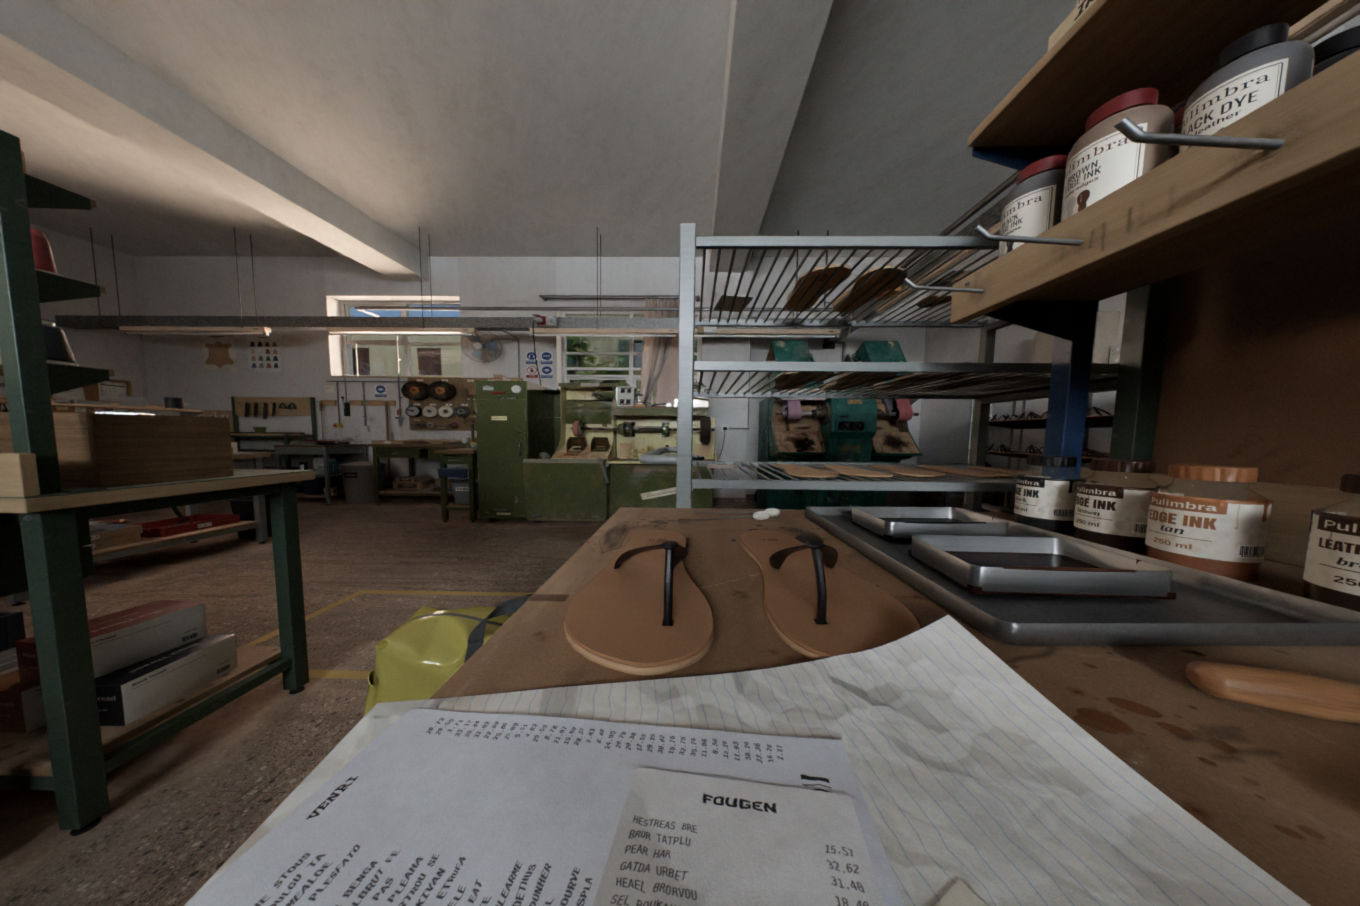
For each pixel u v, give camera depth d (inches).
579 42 78.14
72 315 154.87
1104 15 13.82
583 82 87.04
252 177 104.75
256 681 40.55
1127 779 4.95
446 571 84.56
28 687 32.31
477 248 166.03
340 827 4.40
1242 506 12.00
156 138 90.41
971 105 92.14
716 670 7.45
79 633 28.59
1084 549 13.11
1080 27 14.26
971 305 18.61
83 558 44.21
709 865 4.00
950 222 142.54
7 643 43.29
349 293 176.19
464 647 39.98
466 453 127.53
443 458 129.00
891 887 3.84
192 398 181.54
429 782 4.97
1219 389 18.40
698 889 3.79
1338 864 4.14
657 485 129.25
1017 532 17.90
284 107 94.51
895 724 6.00
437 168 115.87
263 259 175.62
